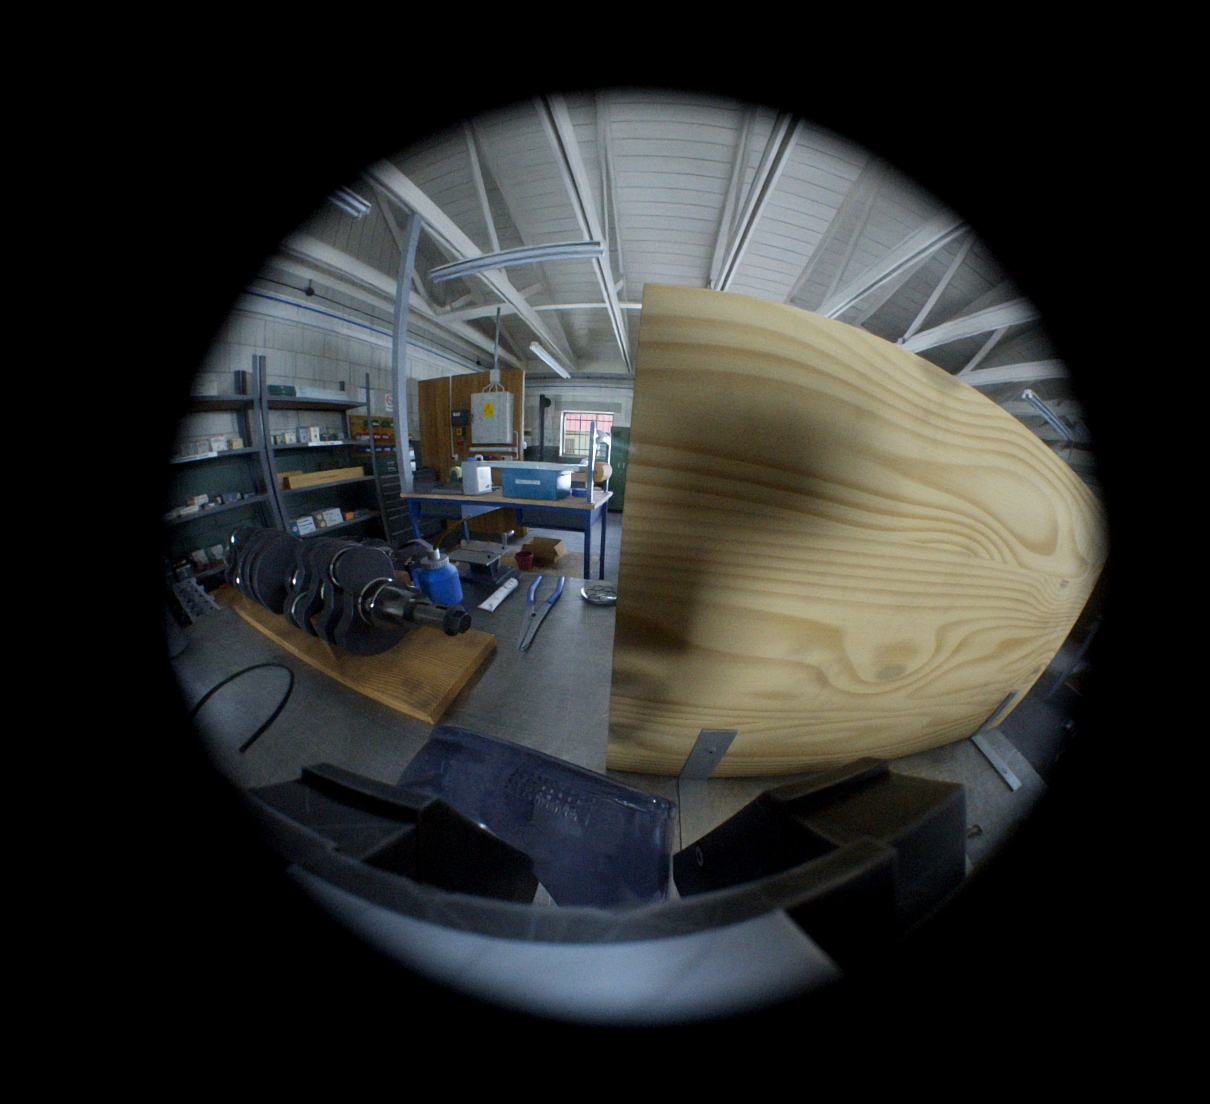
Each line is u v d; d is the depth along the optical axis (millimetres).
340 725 181
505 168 1051
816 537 111
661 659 147
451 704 251
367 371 1853
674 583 126
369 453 2169
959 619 121
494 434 2687
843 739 178
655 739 183
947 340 1265
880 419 86
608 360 4551
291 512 1429
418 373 2539
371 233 1115
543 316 3365
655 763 201
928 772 172
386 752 177
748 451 99
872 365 78
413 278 1664
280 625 248
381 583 242
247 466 960
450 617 240
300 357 1127
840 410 88
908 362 73
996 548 99
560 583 537
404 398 1330
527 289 2303
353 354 1623
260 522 1143
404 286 983
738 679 150
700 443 100
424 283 2074
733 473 104
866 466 95
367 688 217
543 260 1286
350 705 206
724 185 1232
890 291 1698
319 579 223
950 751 186
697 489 108
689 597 129
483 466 1503
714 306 78
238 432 829
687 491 108
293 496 1427
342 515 1738
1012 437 72
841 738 177
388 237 1307
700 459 103
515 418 2740
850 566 115
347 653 249
